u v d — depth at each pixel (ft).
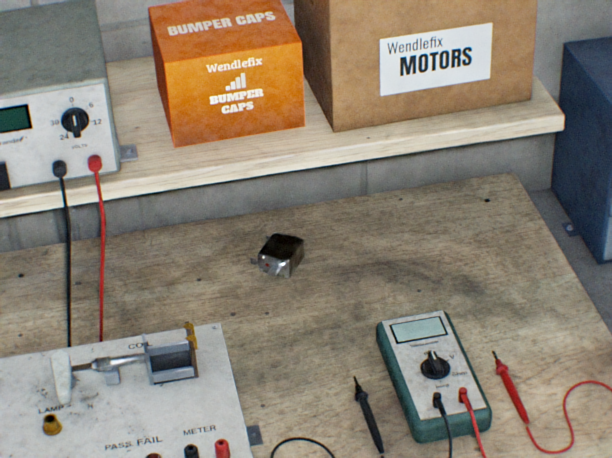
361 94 4.410
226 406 4.328
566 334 4.877
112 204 5.426
